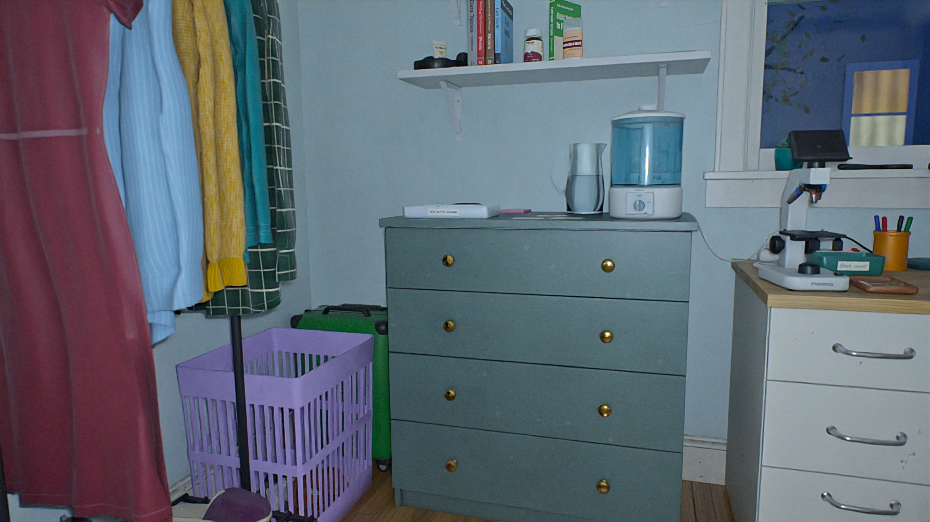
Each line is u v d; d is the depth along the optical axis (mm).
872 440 1198
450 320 1620
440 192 2082
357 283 2225
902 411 1215
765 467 1308
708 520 1713
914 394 1205
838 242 1687
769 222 1787
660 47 1813
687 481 1936
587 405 1564
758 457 1341
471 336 1635
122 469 920
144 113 908
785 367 1269
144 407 908
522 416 1621
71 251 891
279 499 1538
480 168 2028
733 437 1721
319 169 2210
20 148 904
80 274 889
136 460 903
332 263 2245
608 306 1514
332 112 2164
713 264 1849
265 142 1203
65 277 901
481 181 2033
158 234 939
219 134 1034
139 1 865
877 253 1561
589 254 1511
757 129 1854
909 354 1169
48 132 869
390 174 2128
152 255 938
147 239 931
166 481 939
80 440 921
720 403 1896
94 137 852
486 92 1988
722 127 1779
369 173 2152
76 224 884
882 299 1183
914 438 1215
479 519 1729
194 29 1001
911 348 1194
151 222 930
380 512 1770
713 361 1886
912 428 1214
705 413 1914
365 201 2171
